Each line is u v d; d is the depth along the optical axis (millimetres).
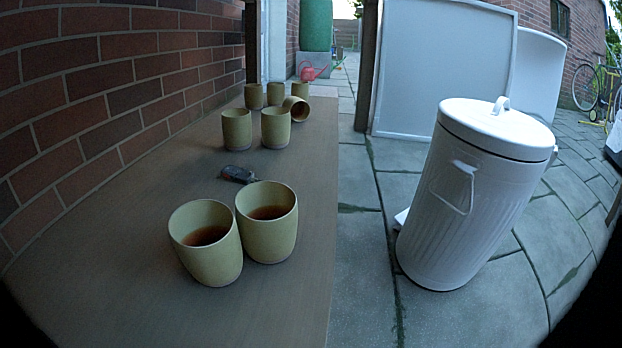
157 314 148
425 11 859
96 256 193
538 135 190
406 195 642
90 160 376
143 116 569
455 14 811
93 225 248
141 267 209
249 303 193
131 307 142
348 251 452
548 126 1017
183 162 496
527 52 974
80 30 322
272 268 249
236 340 141
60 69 286
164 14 603
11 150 155
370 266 403
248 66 1168
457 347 141
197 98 858
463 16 799
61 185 280
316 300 201
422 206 347
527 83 1057
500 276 260
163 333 124
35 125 226
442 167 294
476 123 251
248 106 894
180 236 223
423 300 288
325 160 535
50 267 117
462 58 860
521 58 1026
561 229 253
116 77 456
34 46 206
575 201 305
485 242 232
